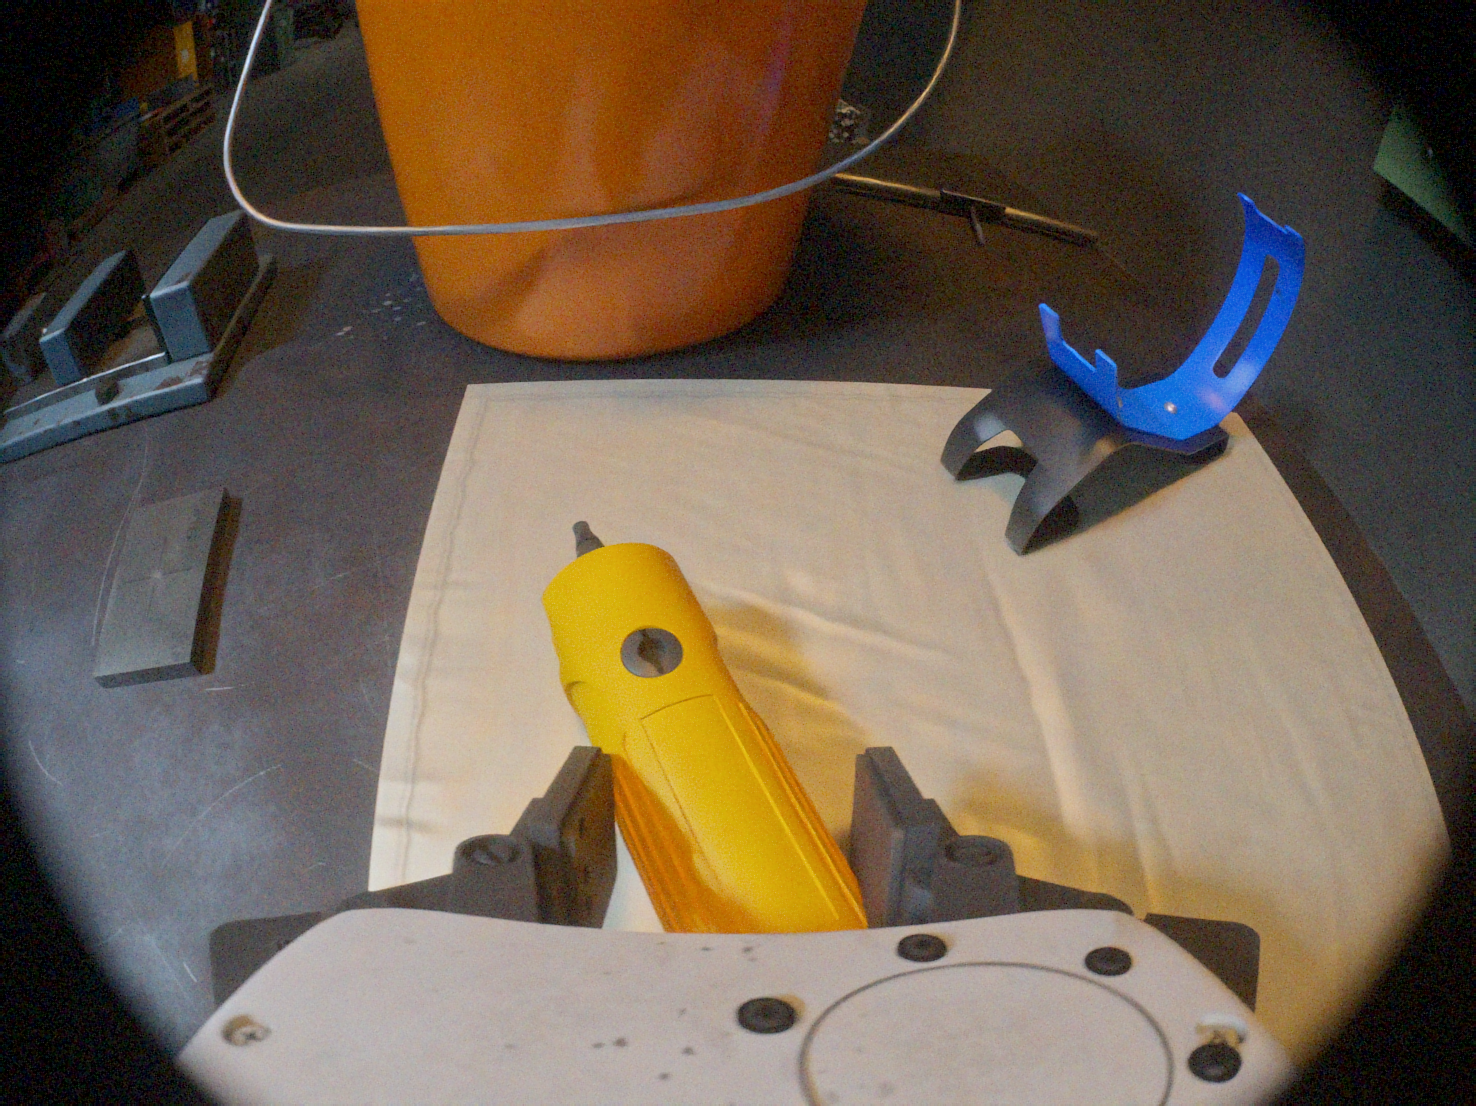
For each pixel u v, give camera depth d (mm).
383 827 154
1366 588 243
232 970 57
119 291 258
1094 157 543
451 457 245
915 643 209
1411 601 300
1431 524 280
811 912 112
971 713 194
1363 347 319
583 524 199
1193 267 465
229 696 170
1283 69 303
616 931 65
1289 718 194
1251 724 193
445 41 171
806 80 218
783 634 208
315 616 194
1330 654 215
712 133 214
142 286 285
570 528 228
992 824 171
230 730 163
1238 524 261
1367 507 337
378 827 154
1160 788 178
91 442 236
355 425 254
